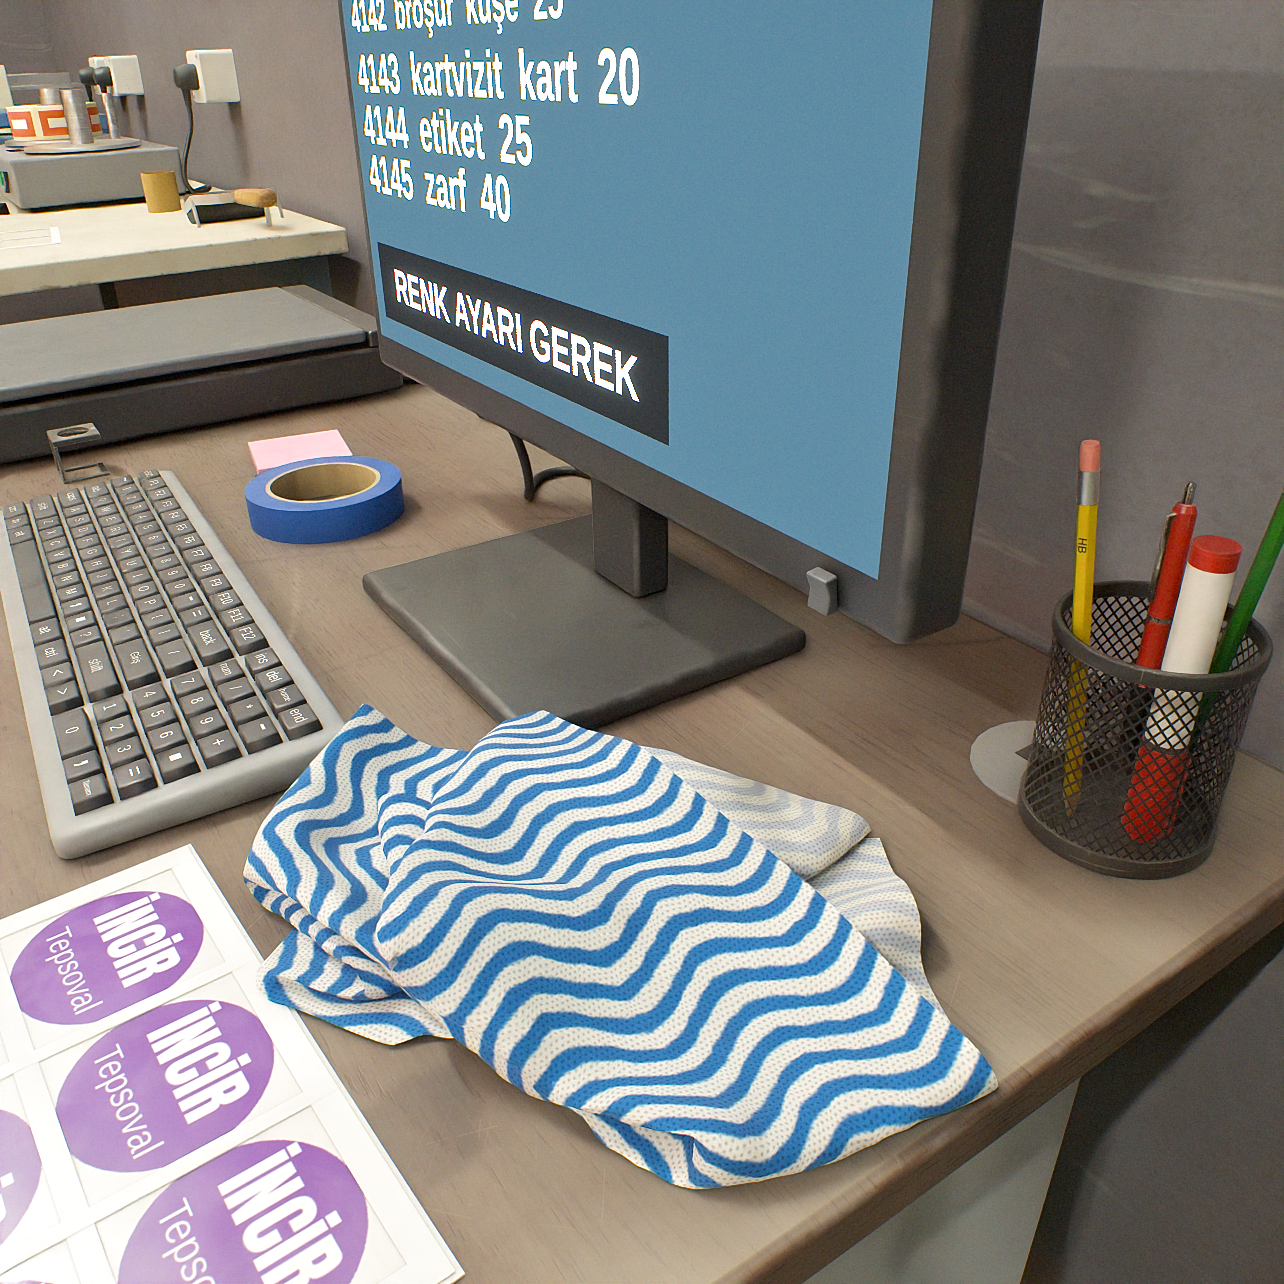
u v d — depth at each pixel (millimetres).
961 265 342
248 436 966
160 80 1995
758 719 550
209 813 485
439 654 592
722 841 428
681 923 391
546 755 476
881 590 405
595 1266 303
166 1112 349
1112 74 500
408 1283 298
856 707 558
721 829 434
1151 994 390
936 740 530
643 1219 316
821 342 394
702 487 484
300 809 450
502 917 369
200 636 587
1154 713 404
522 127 526
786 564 449
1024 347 585
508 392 620
